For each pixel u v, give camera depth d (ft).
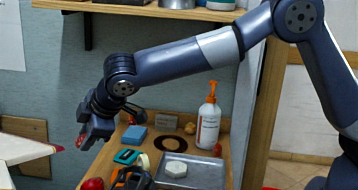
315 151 8.756
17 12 3.966
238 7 3.590
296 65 8.016
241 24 1.954
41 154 3.048
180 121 4.137
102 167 3.253
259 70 3.824
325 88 2.109
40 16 3.953
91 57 4.052
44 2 3.084
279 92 4.395
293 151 8.842
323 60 1.998
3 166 2.755
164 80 2.048
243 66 3.793
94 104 2.169
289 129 8.632
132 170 2.342
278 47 4.187
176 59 1.974
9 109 4.482
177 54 1.974
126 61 2.026
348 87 2.079
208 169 3.313
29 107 4.428
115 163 3.333
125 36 3.899
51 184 4.850
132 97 4.171
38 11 3.934
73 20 3.915
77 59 4.087
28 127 4.501
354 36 7.602
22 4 3.929
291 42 1.968
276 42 4.169
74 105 4.325
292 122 8.552
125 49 3.957
